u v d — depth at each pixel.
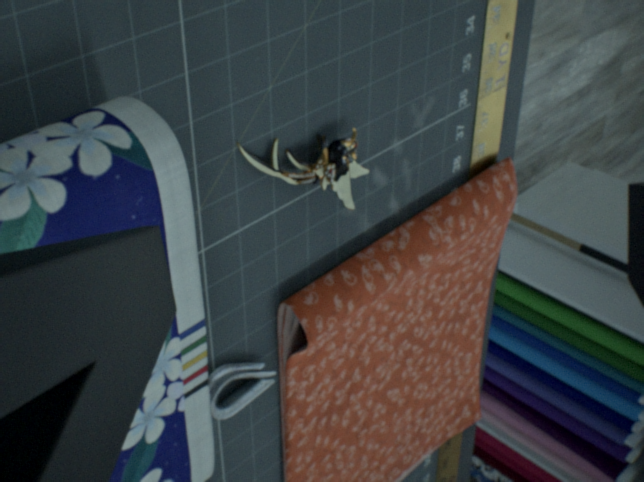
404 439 0.698
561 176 2.909
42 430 0.068
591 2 2.652
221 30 0.402
